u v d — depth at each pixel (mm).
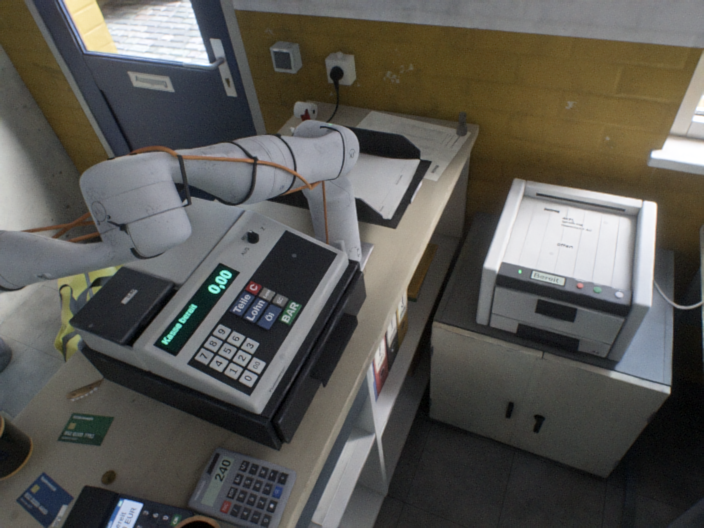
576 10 1134
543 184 1376
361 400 1034
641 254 1170
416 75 1409
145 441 858
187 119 1946
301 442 833
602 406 1321
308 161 766
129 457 840
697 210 1359
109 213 505
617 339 1180
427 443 1774
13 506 800
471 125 1437
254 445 837
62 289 2066
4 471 819
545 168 1455
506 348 1308
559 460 1624
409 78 1424
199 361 766
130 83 1912
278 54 1486
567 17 1152
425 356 1896
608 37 1147
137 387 890
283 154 711
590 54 1189
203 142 2006
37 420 903
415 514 1617
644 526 1535
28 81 2155
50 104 2211
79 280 2041
